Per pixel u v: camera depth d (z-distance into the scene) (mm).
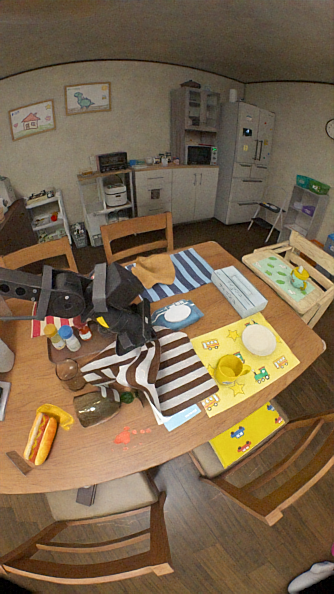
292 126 1727
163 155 2315
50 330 527
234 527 452
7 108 1142
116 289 320
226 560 273
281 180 2319
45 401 447
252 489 303
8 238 1142
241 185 2391
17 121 1313
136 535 221
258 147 2075
